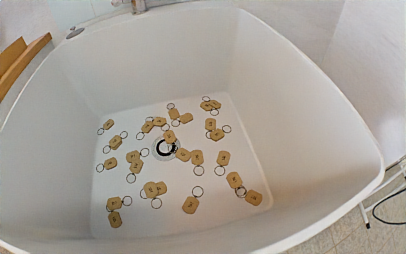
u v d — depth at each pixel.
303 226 0.092
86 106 0.473
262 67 0.339
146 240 0.270
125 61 0.428
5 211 0.111
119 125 0.531
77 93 0.429
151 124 0.514
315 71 0.195
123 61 0.426
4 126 0.155
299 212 0.155
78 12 0.344
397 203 0.603
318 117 0.206
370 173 0.112
